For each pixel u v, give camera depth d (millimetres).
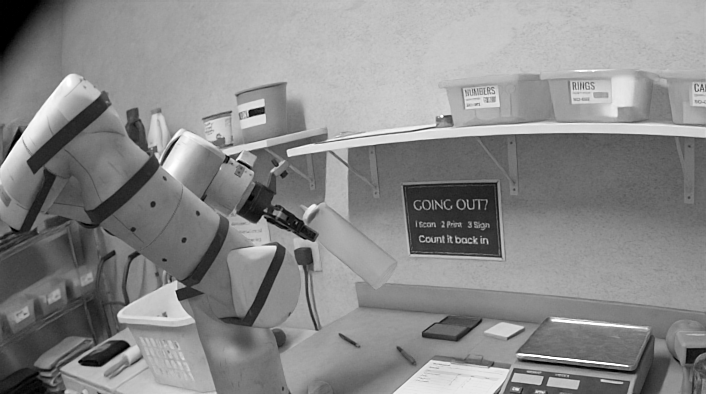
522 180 1436
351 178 1614
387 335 1580
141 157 513
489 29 1258
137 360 1721
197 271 641
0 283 1943
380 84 1432
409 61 1370
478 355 1395
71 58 1843
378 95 1451
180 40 1575
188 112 1722
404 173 1544
